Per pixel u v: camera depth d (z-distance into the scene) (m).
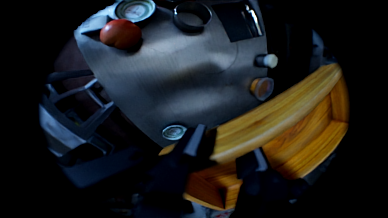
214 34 0.189
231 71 0.275
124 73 0.188
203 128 0.065
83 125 0.483
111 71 0.173
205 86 0.281
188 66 0.230
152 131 0.321
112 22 0.072
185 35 0.176
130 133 1.309
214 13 0.147
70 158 0.379
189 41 0.188
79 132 0.225
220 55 0.233
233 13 0.146
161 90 0.247
